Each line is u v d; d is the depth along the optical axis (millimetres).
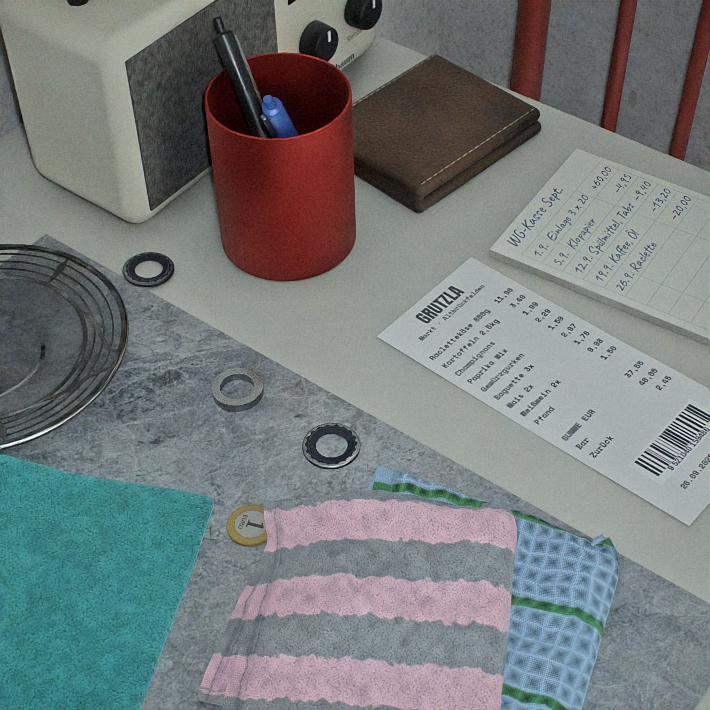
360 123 832
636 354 721
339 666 567
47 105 763
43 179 831
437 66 871
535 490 662
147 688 590
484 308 746
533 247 771
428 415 696
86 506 656
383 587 581
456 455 678
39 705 584
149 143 755
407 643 566
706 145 1162
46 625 611
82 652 601
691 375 710
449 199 810
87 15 720
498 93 850
